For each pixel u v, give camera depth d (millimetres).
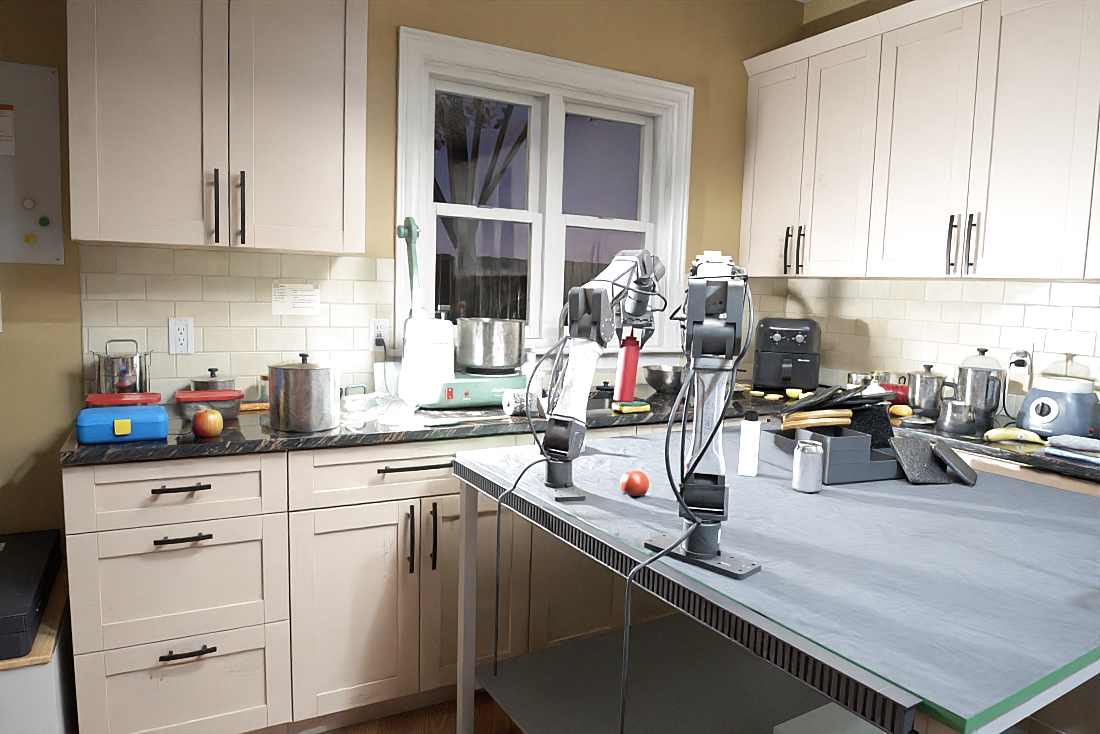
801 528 1391
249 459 1798
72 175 1774
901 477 1799
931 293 2809
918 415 2324
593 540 1324
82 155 1780
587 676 2006
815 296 3320
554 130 2803
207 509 1763
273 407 1895
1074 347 2356
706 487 1190
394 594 2036
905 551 1277
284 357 2384
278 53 1981
